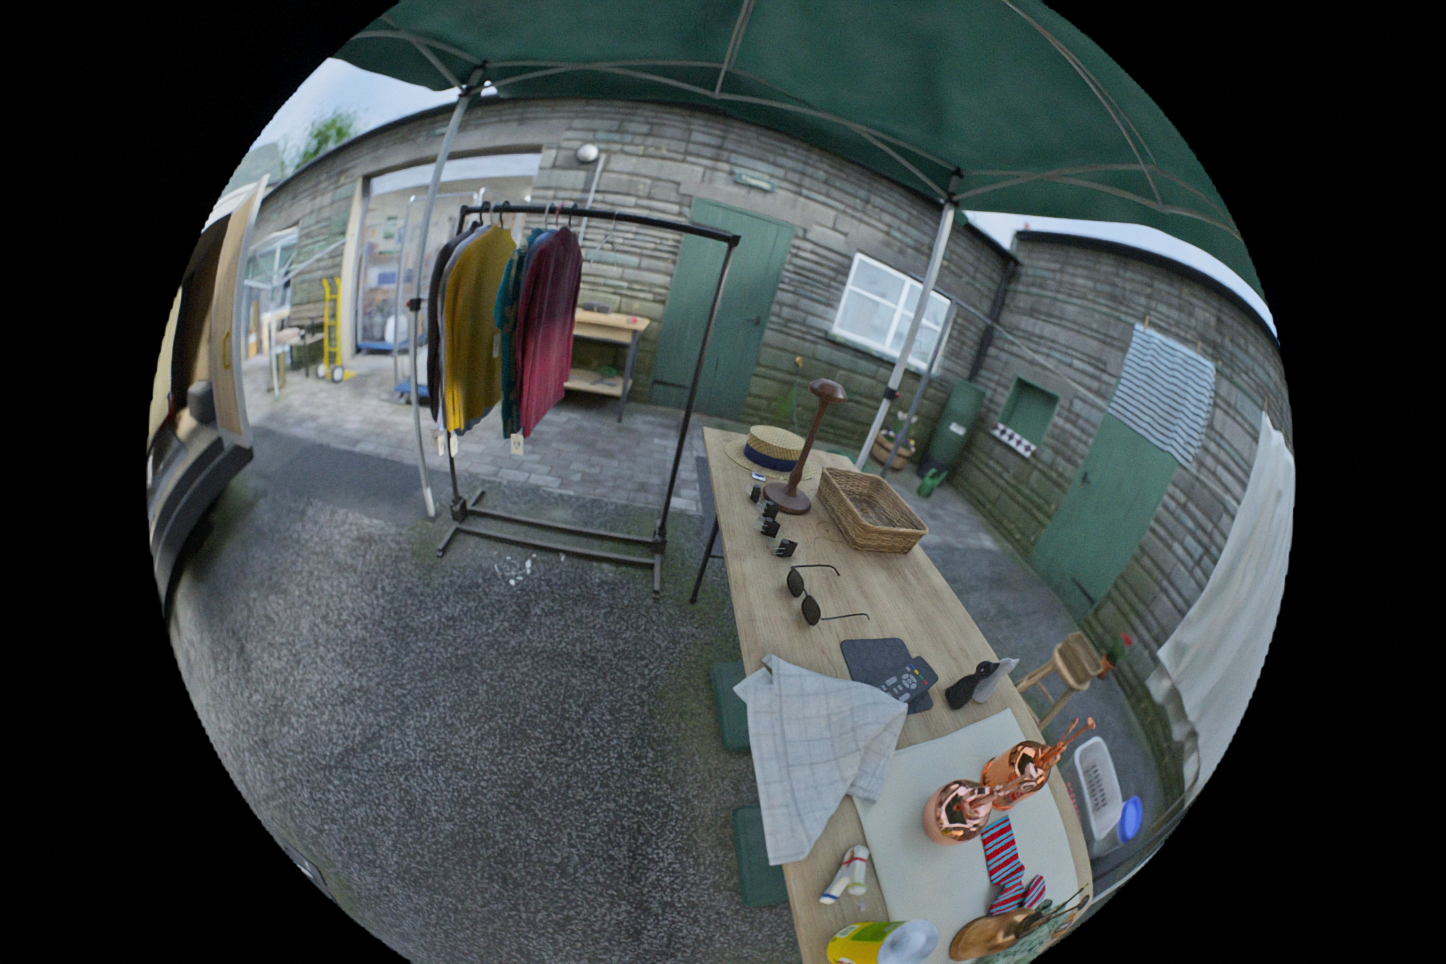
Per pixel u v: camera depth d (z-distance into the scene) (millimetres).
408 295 1869
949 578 2139
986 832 233
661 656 1230
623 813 690
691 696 1112
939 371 3580
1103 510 1883
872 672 518
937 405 3812
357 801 298
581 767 781
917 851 235
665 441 2845
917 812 292
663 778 824
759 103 765
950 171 921
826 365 3456
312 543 916
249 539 627
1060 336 2376
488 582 1252
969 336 3380
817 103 754
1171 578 1037
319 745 344
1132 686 1085
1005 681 522
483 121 1679
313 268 1771
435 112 1356
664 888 501
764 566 709
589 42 464
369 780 393
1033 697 1245
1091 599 1827
